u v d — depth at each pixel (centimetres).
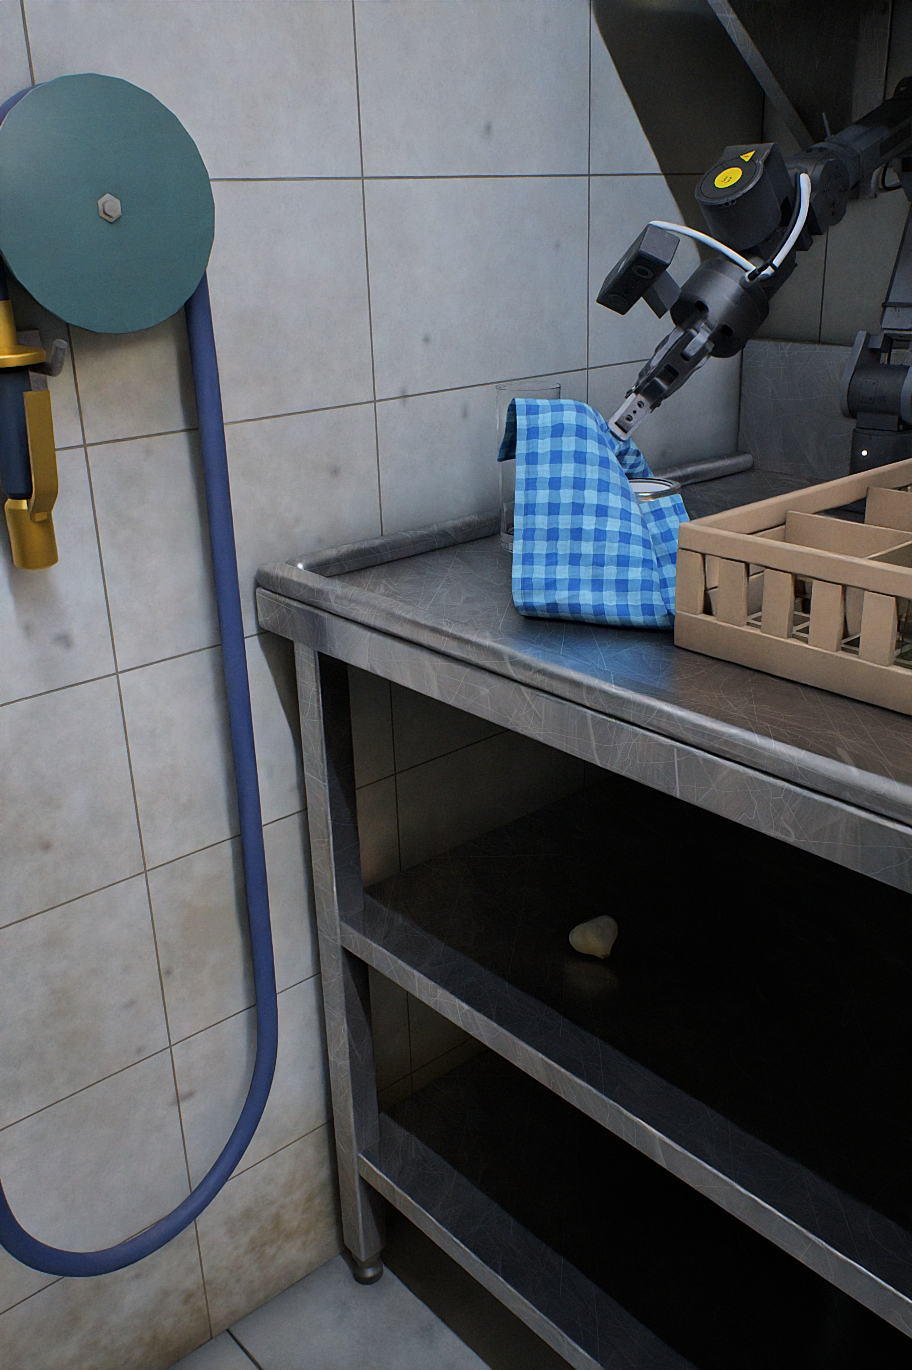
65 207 86.1
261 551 114.0
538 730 87.8
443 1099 142.9
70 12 90.7
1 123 84.7
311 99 105.5
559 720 85.8
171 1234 118.3
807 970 113.9
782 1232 86.8
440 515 127.5
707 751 76.6
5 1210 102.8
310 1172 140.2
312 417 113.9
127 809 111.6
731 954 116.6
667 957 116.5
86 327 89.3
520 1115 140.0
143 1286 127.8
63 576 101.7
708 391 151.4
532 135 122.6
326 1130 140.1
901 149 116.3
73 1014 113.4
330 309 112.2
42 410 87.8
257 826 115.4
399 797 134.1
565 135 125.5
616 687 81.5
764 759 72.8
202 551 109.8
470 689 92.6
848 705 82.9
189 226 92.6
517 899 127.0
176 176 90.9
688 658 92.3
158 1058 121.4
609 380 139.2
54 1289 120.2
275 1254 139.8
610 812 144.5
